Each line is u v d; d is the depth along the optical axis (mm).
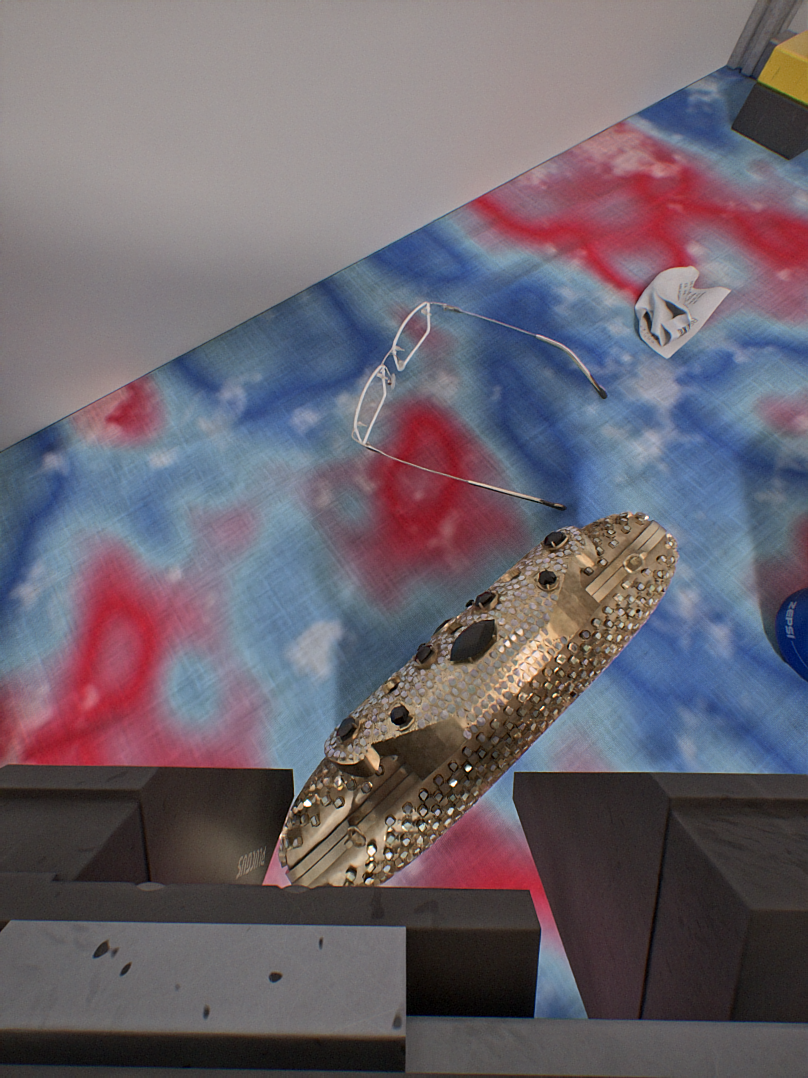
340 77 251
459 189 358
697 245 342
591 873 83
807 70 336
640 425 285
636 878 67
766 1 384
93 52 190
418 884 201
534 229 358
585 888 86
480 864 203
